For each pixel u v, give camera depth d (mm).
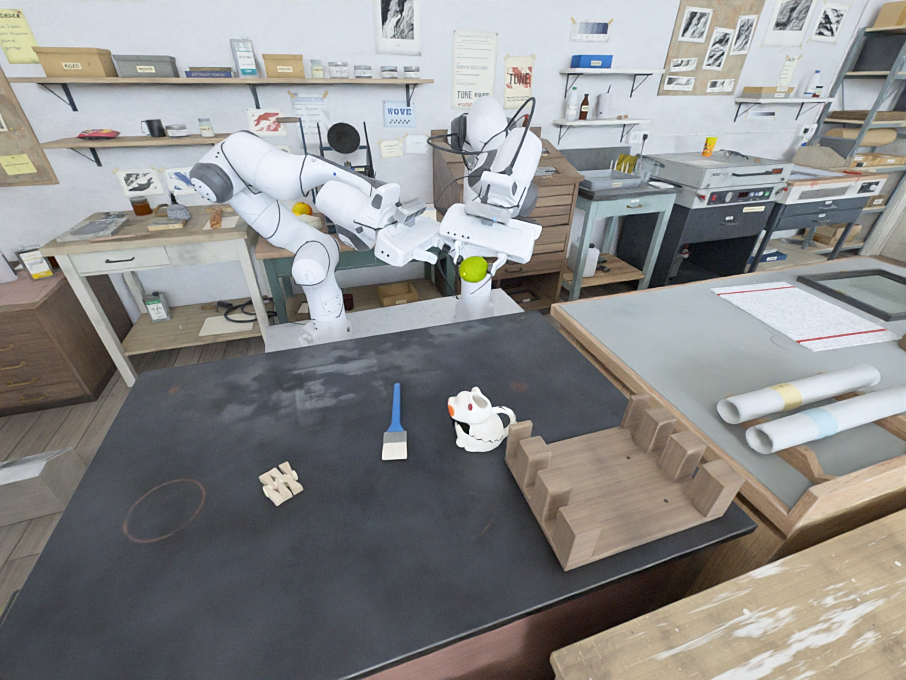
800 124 3488
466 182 1309
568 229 2615
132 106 2124
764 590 563
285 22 2131
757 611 540
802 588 565
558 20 2514
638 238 3231
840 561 597
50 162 2142
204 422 836
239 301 2732
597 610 735
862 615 537
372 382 948
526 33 2499
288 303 2752
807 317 1206
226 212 2304
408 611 539
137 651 500
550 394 913
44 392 2053
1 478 1506
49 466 1583
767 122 3388
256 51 2158
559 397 905
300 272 1109
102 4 1901
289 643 508
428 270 3047
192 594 556
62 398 2101
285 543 618
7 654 497
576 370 989
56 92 2010
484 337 1115
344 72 2147
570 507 567
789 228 3128
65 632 517
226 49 2117
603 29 2619
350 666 488
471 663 682
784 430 722
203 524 644
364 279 3035
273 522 647
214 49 2103
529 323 1181
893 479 675
